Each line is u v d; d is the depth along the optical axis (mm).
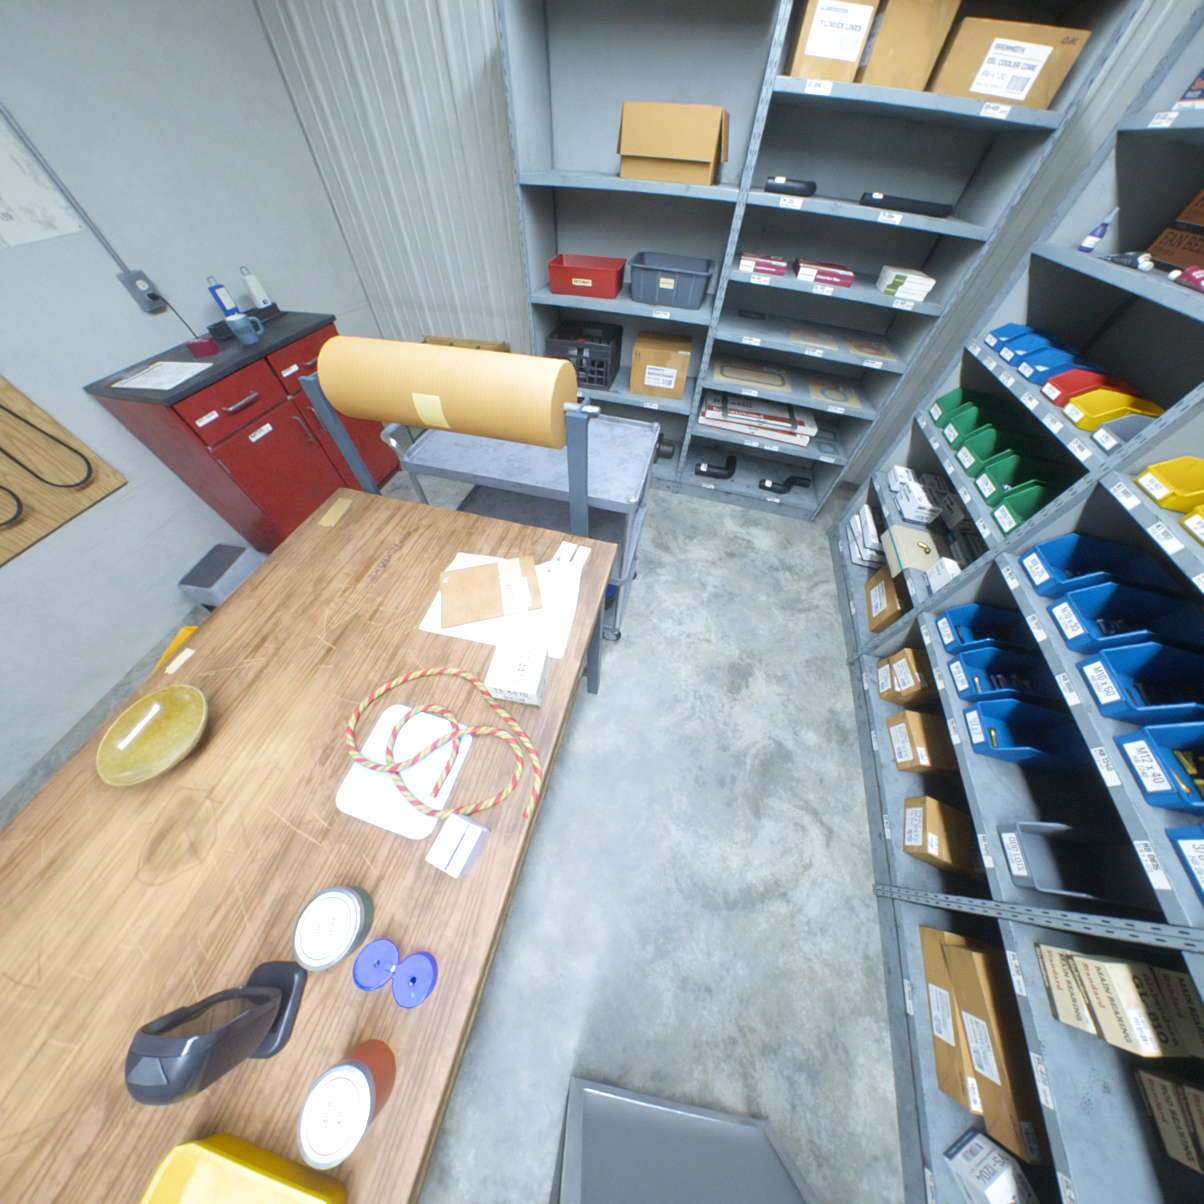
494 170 1614
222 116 1326
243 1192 298
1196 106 692
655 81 1262
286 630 681
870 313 1667
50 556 1197
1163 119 712
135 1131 315
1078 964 628
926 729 1251
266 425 1479
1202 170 819
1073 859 808
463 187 1691
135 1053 265
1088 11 832
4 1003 358
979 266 1438
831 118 1226
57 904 416
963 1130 758
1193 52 698
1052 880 783
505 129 1491
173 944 406
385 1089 336
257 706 591
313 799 515
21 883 425
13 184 924
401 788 519
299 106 1551
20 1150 298
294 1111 335
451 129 1525
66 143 992
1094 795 901
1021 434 1198
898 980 972
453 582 762
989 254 1400
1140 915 741
